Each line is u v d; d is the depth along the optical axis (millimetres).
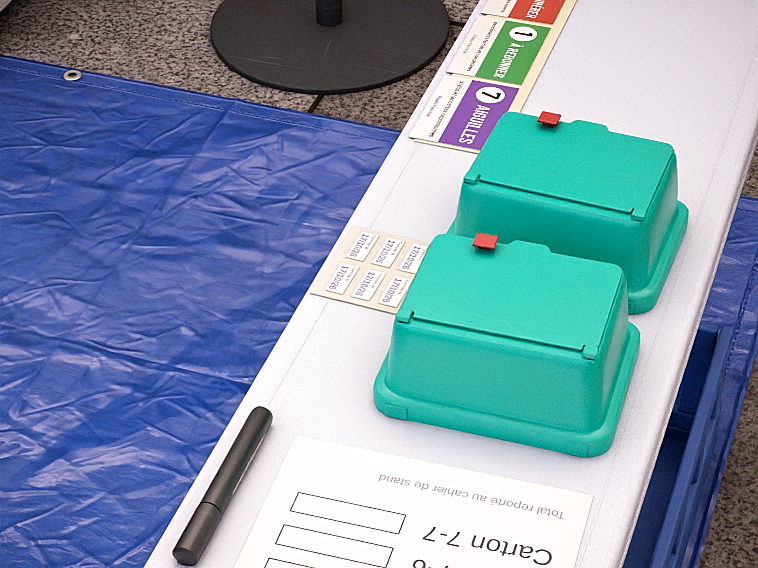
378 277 1302
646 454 1160
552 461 1154
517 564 1084
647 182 1265
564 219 1252
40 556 1659
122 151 2175
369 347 1245
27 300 1954
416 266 1311
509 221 1270
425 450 1164
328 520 1115
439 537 1102
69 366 1867
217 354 1878
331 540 1102
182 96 2269
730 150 1424
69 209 2084
